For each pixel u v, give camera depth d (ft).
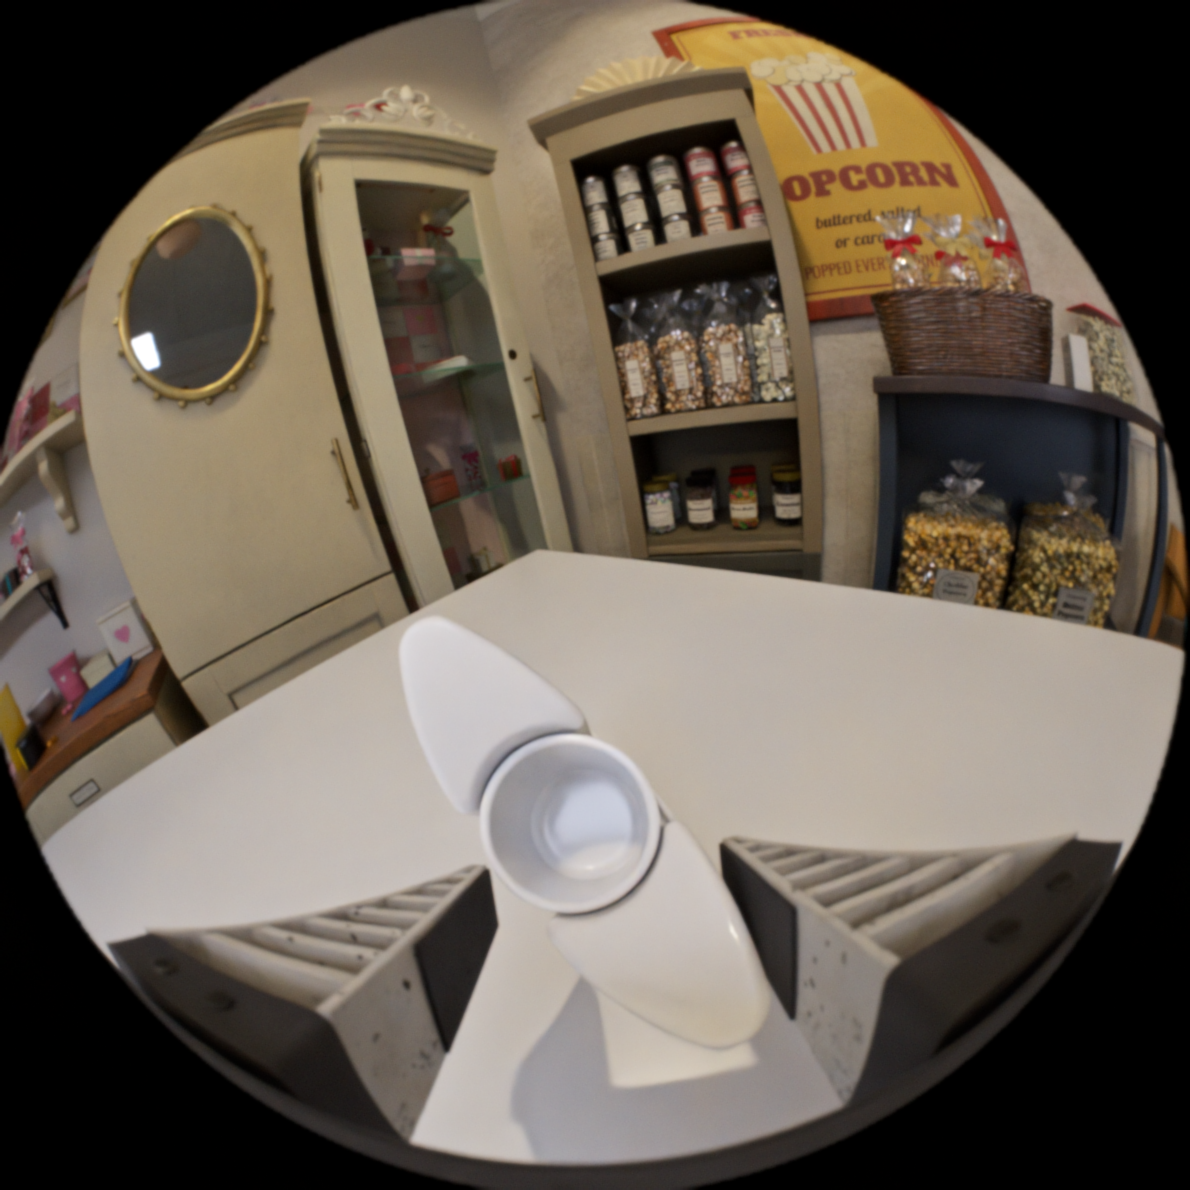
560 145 1.986
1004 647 0.822
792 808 0.659
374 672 1.472
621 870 0.360
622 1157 0.188
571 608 1.652
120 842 0.664
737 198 2.008
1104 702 0.497
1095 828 0.297
